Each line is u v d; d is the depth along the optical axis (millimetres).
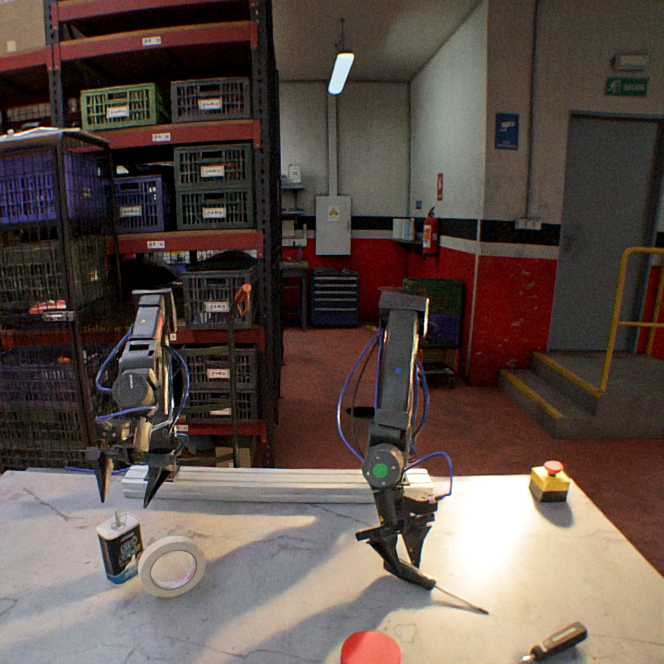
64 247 1925
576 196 3668
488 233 3799
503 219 3745
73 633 721
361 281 6754
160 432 1045
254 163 2501
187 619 755
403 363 862
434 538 925
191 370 2656
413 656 660
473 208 3964
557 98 3359
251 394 2662
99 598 799
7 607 769
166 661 673
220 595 807
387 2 3458
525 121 3455
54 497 1111
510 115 3453
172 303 1096
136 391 812
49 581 837
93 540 956
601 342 4061
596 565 798
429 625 715
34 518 1028
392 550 801
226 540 954
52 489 1146
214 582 839
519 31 3224
